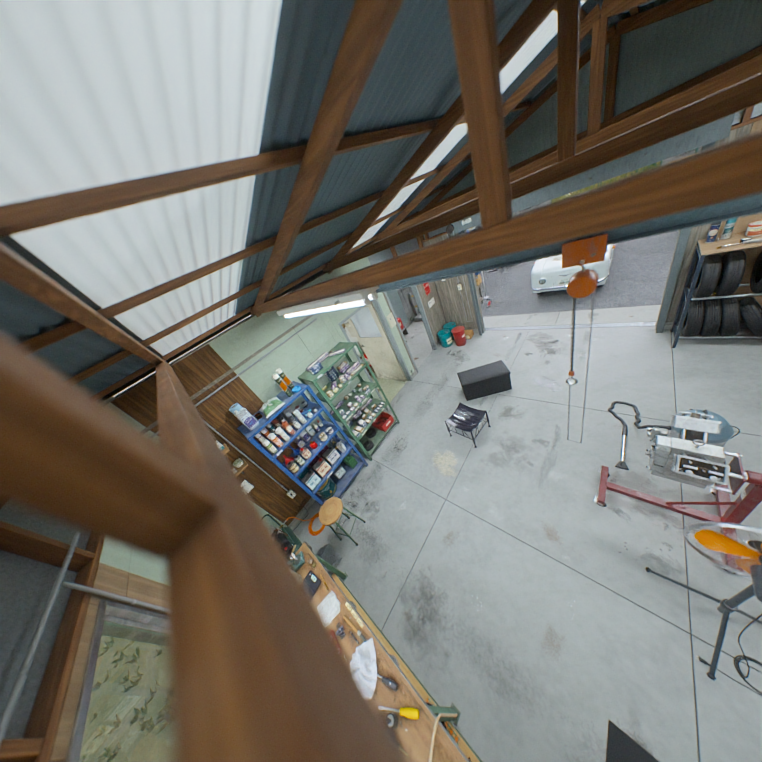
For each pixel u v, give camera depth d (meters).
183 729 0.122
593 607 1.802
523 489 2.613
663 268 4.577
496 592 2.077
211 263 1.355
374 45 0.666
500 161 0.653
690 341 3.166
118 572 1.407
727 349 2.887
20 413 0.156
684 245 2.815
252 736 0.110
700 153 0.489
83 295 0.965
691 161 0.482
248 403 2.811
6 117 0.459
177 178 0.754
